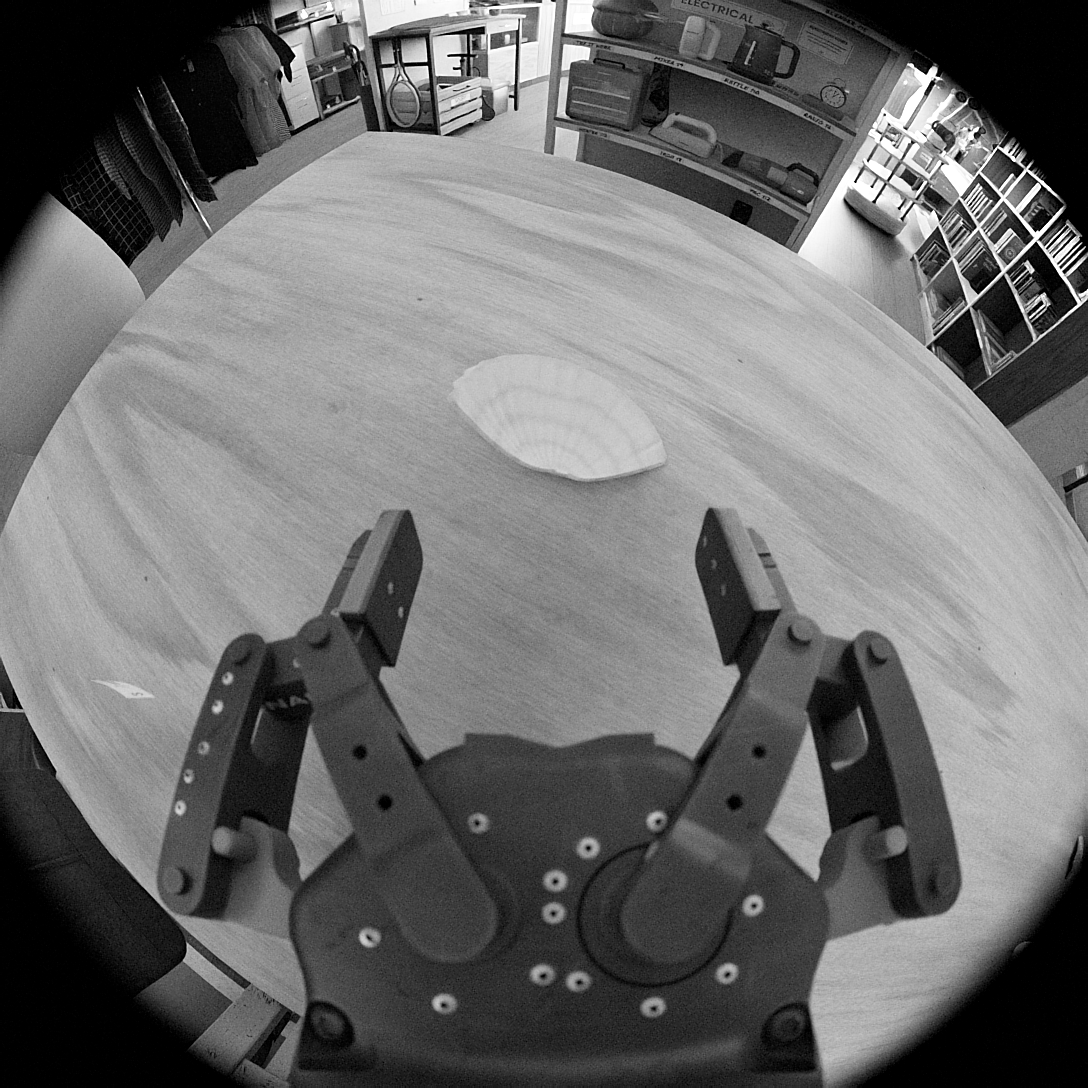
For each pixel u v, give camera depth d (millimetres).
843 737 74
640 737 63
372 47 1153
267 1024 125
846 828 54
